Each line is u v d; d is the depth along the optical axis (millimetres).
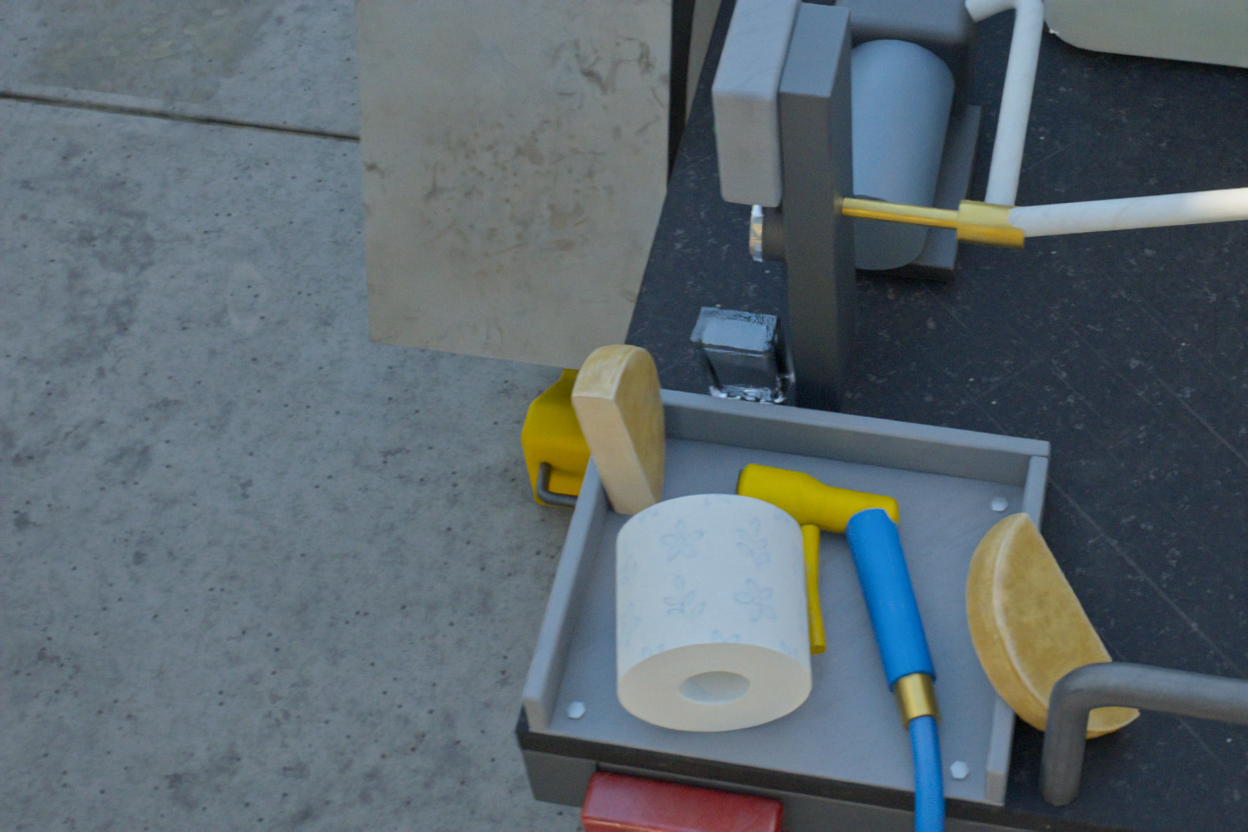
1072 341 1530
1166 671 1211
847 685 1371
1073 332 1534
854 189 1485
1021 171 1625
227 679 1967
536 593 2010
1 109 2396
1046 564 1334
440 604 2006
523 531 2050
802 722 1357
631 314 1691
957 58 1572
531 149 1645
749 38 1273
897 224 1498
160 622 2004
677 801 1364
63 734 1939
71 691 1965
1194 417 1488
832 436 1449
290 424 2132
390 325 1735
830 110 1260
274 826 1880
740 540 1313
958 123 1622
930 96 1549
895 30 1564
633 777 1375
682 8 1752
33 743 1935
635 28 1588
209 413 2143
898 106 1529
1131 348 1525
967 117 1626
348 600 2012
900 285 1564
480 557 2035
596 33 1594
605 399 1342
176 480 2097
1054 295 1555
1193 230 1586
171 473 2102
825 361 1451
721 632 1273
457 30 1613
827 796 1352
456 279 1705
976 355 1525
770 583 1306
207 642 1990
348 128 2363
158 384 2166
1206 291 1552
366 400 2146
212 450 2117
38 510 2082
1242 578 1412
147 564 2042
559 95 1621
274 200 2305
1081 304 1549
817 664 1380
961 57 1572
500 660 1970
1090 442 1479
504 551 2038
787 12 1285
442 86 1635
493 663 1968
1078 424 1488
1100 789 1328
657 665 1286
